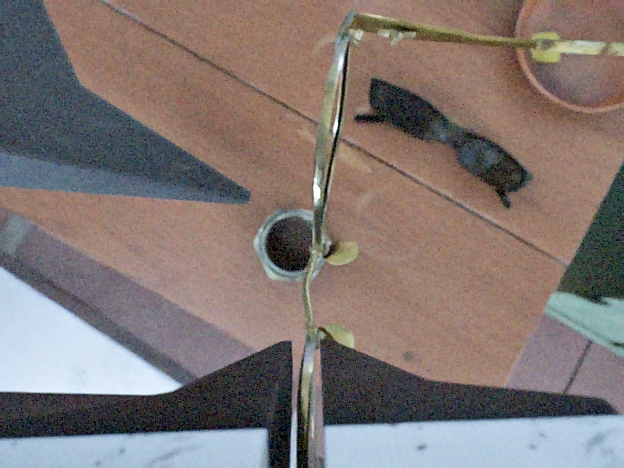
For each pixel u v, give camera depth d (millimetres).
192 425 69
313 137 406
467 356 399
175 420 70
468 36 140
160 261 394
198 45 406
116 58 403
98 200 395
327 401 75
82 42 403
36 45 102
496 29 418
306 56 410
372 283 400
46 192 394
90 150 107
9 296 361
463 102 413
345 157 406
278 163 403
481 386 79
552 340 1160
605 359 1162
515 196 409
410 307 400
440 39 141
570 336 1162
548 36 412
